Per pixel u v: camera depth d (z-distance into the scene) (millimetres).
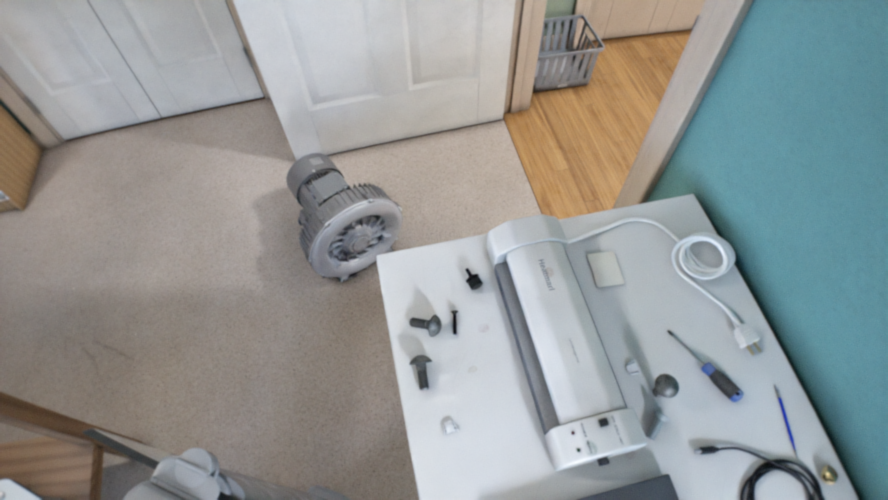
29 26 1511
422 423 616
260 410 1374
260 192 1779
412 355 662
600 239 750
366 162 1840
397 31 1476
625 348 660
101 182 1830
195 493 477
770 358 647
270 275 1600
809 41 524
